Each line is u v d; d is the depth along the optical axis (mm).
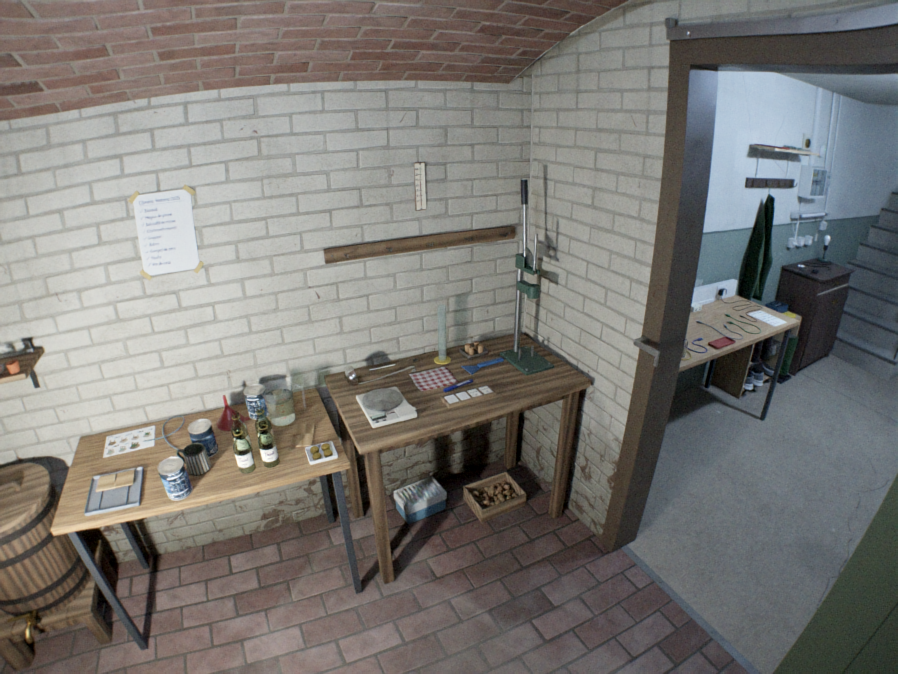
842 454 2553
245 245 1743
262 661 1579
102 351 1622
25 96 1128
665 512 2298
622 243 1737
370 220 1927
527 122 2068
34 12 828
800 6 933
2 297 1378
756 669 1447
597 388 2025
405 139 1868
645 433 1825
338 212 1858
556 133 1948
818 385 3340
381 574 1965
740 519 2191
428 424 1732
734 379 3257
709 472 2550
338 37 1363
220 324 1804
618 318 1834
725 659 1511
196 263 1681
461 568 2050
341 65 1554
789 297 3445
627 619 1748
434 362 2169
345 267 1952
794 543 1988
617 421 1937
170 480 1364
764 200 3064
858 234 4083
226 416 1770
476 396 1877
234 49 1285
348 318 2037
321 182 1787
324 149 1748
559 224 2056
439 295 2190
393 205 1947
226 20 1111
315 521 2305
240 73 1440
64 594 1428
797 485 2362
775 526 2111
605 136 1698
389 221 1966
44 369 1530
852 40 848
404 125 1844
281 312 1900
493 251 2231
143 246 1571
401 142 1865
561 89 1856
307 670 1562
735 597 1769
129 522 1889
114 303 1591
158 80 1320
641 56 1450
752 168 2885
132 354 1681
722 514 2240
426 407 1835
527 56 1721
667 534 2160
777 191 3109
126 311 1619
